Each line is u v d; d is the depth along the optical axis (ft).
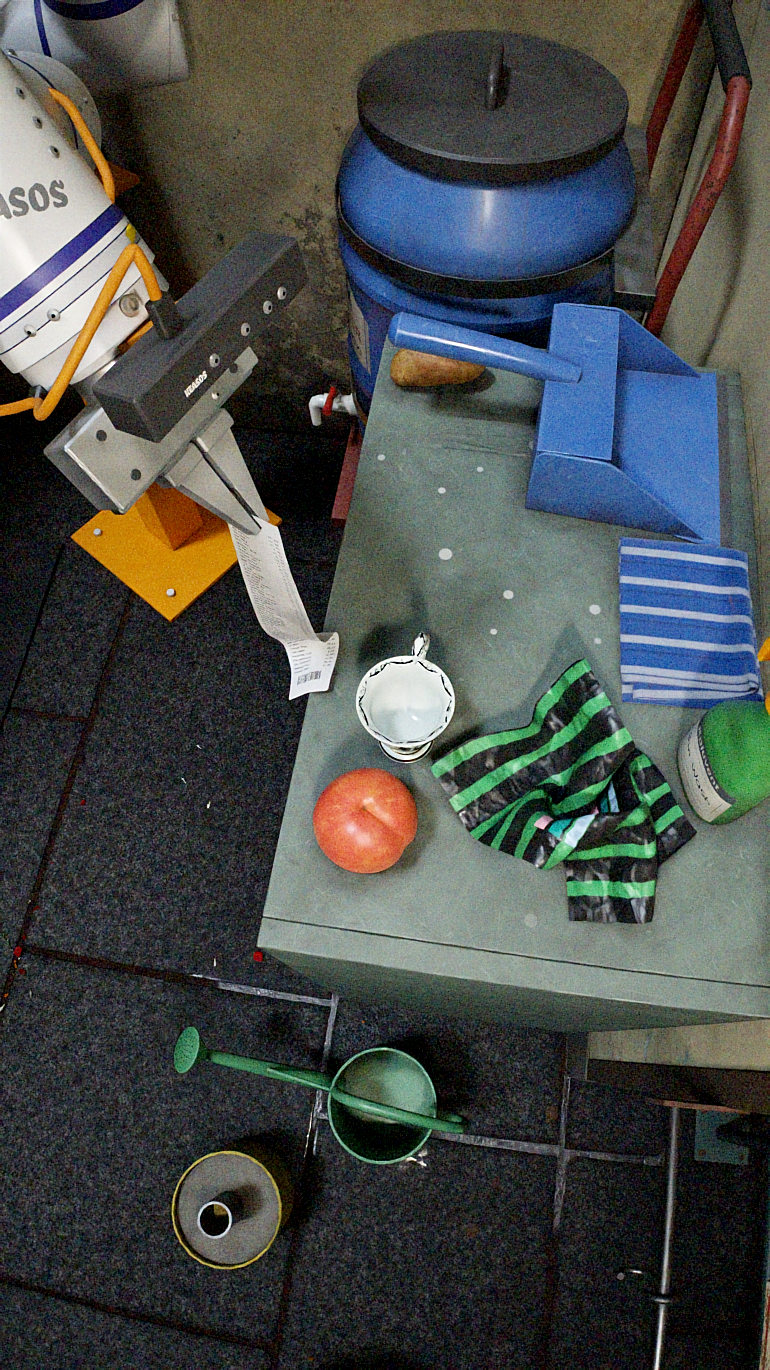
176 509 5.714
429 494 2.628
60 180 1.100
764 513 2.510
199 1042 3.703
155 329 1.127
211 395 1.472
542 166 2.711
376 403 2.807
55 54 2.818
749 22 2.960
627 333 2.696
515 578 2.479
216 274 1.172
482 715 2.281
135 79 3.023
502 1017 3.706
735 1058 2.159
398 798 1.941
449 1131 3.513
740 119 2.382
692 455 2.667
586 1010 2.440
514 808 2.047
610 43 3.515
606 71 2.975
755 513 2.595
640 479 2.626
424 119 2.798
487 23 3.524
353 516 2.595
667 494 2.597
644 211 3.219
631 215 3.206
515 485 2.637
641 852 1.939
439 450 2.708
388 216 2.990
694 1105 2.144
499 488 2.633
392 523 2.580
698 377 2.825
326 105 4.026
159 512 5.583
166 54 2.931
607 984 1.960
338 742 2.253
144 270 1.015
